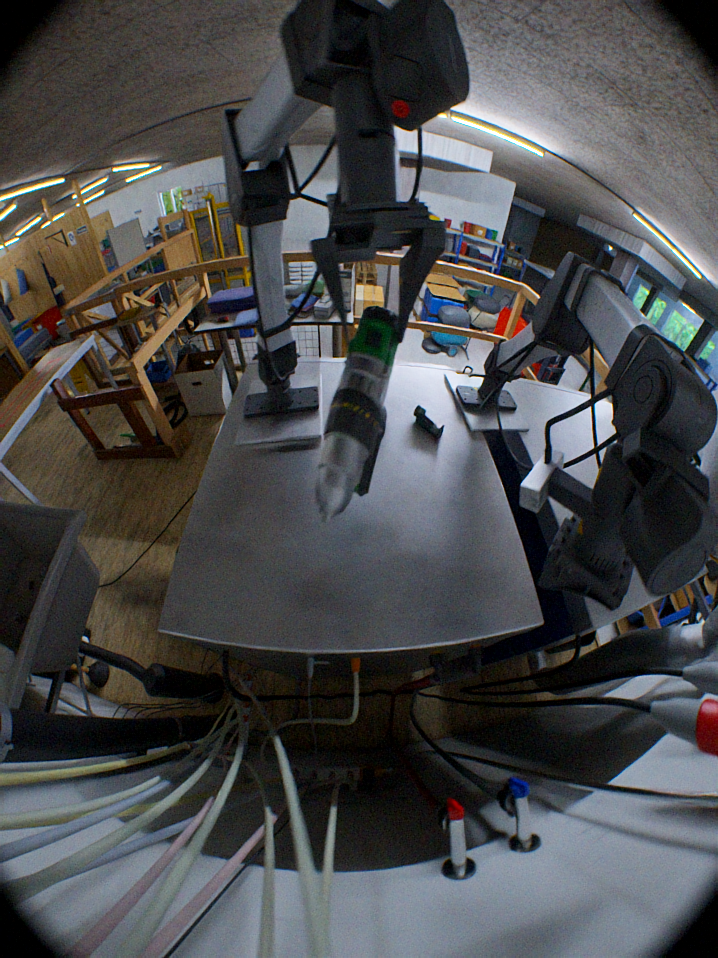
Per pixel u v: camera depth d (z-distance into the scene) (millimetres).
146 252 2767
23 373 1959
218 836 265
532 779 390
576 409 217
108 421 2035
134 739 388
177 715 937
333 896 183
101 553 1316
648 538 124
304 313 1665
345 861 252
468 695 1097
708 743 108
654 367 123
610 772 274
